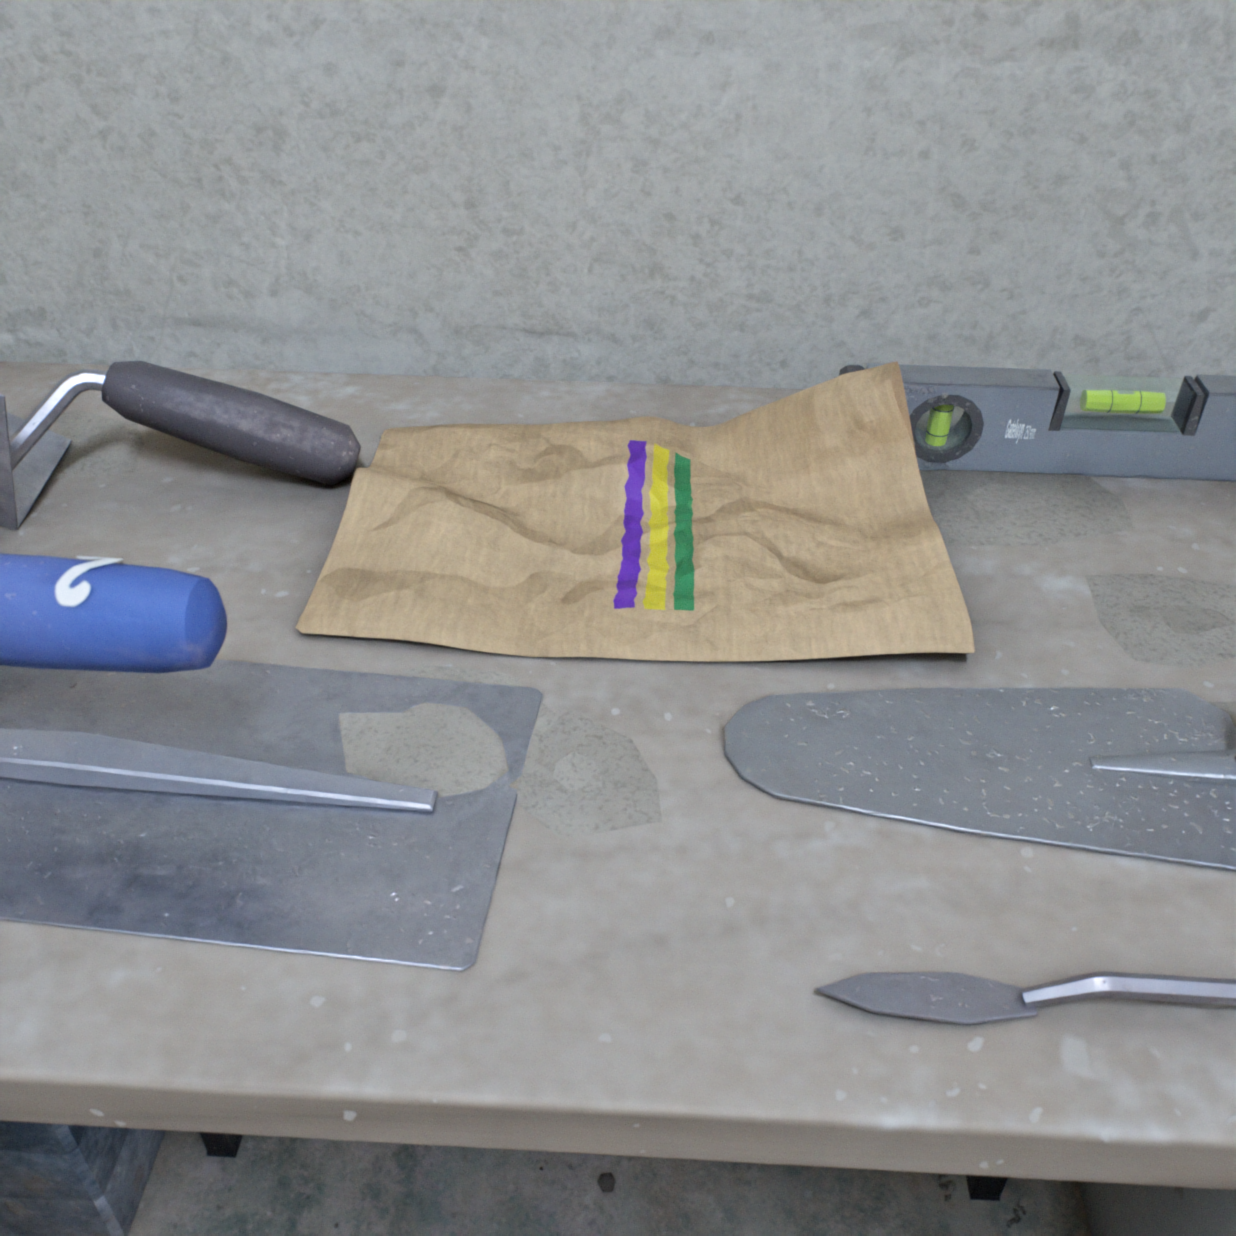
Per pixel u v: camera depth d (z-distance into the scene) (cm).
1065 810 38.0
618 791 38.5
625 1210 102.5
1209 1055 31.5
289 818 37.5
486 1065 31.0
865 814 38.0
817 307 62.4
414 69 56.0
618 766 39.4
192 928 34.2
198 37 55.6
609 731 40.8
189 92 57.2
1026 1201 103.6
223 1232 100.7
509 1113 30.4
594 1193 103.7
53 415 50.0
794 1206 103.0
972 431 53.2
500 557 48.0
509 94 56.5
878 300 62.0
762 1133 30.4
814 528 49.6
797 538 48.8
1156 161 56.9
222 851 36.4
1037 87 55.1
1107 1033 32.0
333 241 61.5
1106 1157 30.3
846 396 51.2
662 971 33.3
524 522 50.6
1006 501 52.4
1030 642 44.9
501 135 57.7
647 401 59.5
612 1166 105.6
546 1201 103.1
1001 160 57.2
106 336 65.5
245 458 51.2
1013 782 38.9
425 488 49.6
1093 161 57.0
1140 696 42.3
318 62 56.0
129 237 61.9
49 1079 30.7
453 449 54.3
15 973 33.0
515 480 52.3
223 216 60.9
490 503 51.5
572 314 63.3
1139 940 34.3
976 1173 31.1
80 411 58.0
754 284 61.8
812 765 39.4
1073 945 34.2
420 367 65.7
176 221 61.2
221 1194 103.2
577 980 33.1
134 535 49.8
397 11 54.5
